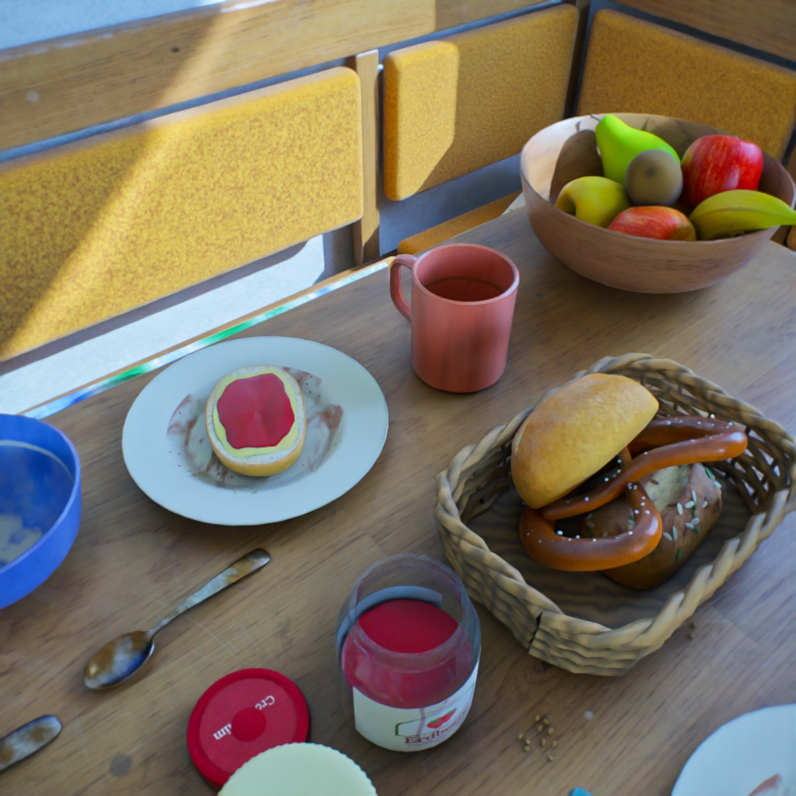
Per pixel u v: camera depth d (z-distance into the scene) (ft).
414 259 2.108
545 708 1.489
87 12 2.953
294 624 1.613
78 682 1.517
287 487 1.815
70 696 1.496
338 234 4.408
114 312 3.460
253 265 4.140
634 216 2.302
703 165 2.358
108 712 1.475
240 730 1.414
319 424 2.011
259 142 3.450
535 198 2.277
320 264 4.447
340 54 3.589
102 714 1.472
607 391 1.614
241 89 3.533
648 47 4.106
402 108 3.898
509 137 4.527
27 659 1.550
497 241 2.681
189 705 1.486
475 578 1.546
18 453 1.766
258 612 1.632
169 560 1.723
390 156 4.077
